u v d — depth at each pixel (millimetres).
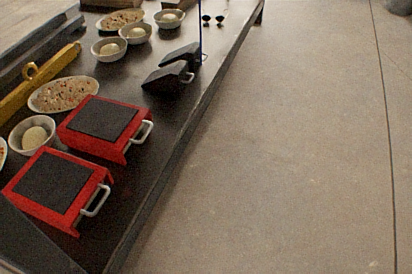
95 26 1439
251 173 1086
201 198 1018
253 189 1040
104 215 736
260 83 1444
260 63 1562
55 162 746
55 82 1094
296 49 1664
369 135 1206
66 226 632
